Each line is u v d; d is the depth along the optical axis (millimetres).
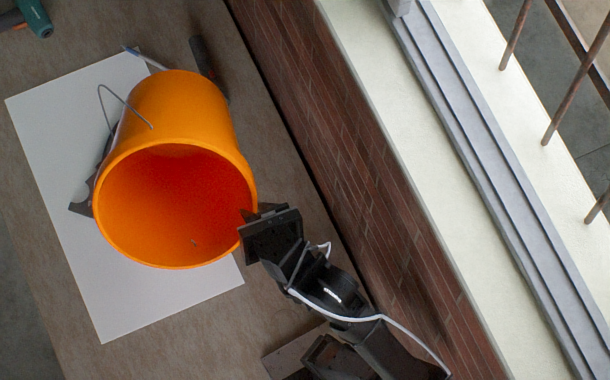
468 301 1643
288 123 2428
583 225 1675
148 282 2292
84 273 2296
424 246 1757
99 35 2481
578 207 1685
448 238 1665
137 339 2255
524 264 1630
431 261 1753
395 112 1731
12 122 2407
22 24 2456
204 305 2281
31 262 2304
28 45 2470
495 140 1691
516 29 1634
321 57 1904
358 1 1794
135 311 2272
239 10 2443
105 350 2246
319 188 2389
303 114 2238
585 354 1579
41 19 2444
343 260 2319
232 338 2260
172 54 2468
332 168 2181
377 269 2159
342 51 1766
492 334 1617
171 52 2469
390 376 1773
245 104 2431
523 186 1662
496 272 1649
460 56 1740
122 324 2262
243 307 2282
